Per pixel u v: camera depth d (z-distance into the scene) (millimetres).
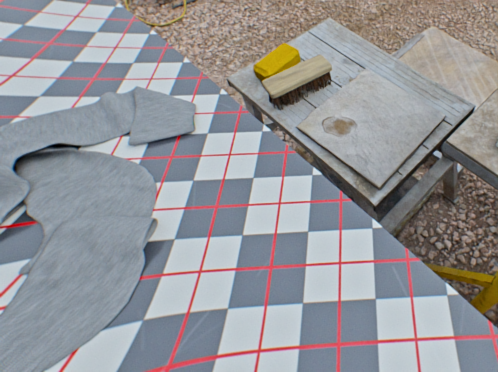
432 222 1291
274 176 431
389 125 899
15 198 406
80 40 582
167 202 411
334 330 331
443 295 349
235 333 330
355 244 380
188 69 548
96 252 365
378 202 790
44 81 526
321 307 342
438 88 1009
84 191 417
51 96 510
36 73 535
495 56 1851
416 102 948
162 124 467
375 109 934
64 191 414
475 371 313
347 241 382
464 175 1409
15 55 554
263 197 414
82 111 491
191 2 2131
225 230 390
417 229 1265
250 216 400
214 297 349
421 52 1745
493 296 794
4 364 335
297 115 947
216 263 368
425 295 349
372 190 809
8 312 355
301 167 439
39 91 515
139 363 323
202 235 387
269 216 400
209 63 1820
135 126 467
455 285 1155
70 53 563
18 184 408
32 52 560
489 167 512
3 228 401
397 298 347
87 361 329
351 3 2153
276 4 2144
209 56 1838
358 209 404
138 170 434
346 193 1312
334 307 342
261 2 2150
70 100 506
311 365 315
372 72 1021
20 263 380
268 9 2104
